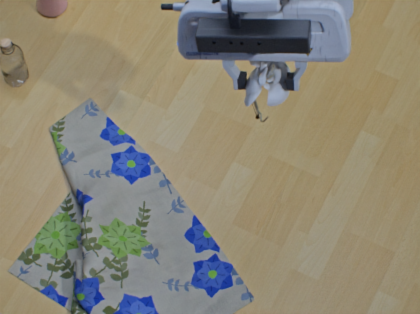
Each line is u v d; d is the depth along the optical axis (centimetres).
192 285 149.1
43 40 167.0
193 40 124.2
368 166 157.3
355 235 152.5
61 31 167.8
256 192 155.5
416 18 168.6
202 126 160.3
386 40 166.8
